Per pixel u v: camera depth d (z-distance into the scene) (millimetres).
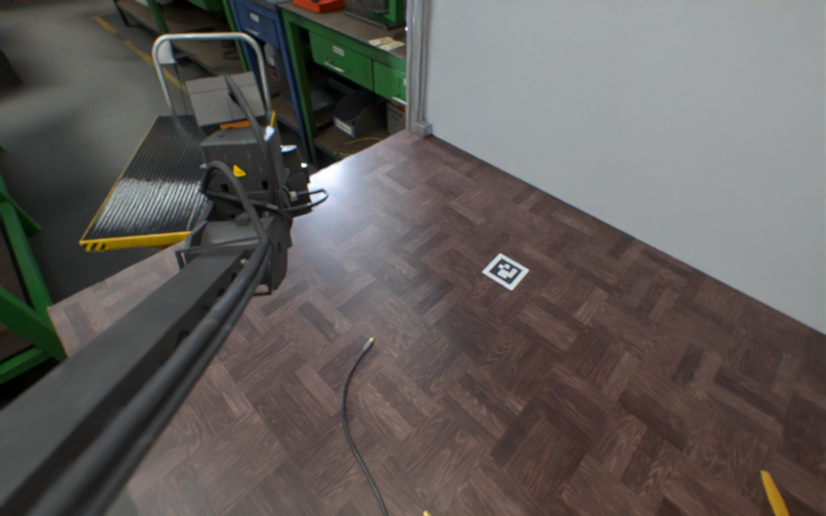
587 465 547
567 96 811
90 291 734
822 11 508
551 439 570
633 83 710
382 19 1517
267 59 2628
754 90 597
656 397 618
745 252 729
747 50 579
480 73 932
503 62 873
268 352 656
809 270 672
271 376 626
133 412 94
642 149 761
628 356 667
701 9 590
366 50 1416
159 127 1401
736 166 666
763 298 750
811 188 611
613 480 534
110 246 1023
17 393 1348
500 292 757
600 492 524
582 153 856
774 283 722
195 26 3388
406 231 870
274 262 290
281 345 665
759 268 727
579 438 572
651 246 856
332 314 712
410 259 811
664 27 634
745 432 584
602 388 626
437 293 751
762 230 690
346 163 1050
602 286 773
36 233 1884
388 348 666
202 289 216
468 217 908
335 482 525
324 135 2176
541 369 646
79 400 128
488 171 1040
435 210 923
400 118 2048
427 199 951
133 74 3183
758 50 570
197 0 2309
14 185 2143
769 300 744
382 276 777
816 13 512
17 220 1679
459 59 953
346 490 518
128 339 166
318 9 1581
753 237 706
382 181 997
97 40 3691
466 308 728
